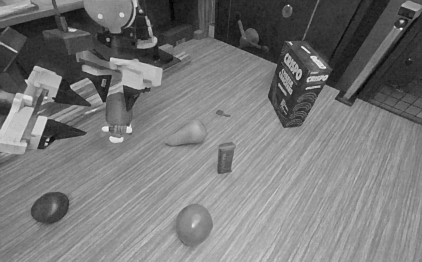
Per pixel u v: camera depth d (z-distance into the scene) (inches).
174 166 20.37
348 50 36.83
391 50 47.01
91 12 10.03
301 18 34.56
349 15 29.70
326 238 15.98
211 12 80.68
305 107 21.41
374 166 20.50
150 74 13.30
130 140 22.58
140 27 25.01
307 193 18.51
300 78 19.12
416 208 17.62
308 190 18.71
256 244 15.66
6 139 10.15
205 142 22.47
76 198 18.04
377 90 44.06
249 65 33.49
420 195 18.43
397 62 35.41
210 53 36.15
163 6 90.82
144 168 20.18
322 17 32.27
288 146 22.17
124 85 14.01
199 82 30.12
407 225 16.66
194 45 38.22
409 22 43.44
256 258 15.03
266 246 15.57
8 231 16.15
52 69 72.41
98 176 19.53
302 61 18.68
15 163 20.45
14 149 10.46
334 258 15.06
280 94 23.58
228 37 48.45
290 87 21.13
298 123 23.55
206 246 15.55
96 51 11.92
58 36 9.71
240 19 43.24
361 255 15.20
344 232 16.28
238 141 22.60
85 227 16.41
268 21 39.05
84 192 18.42
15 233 16.06
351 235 16.14
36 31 63.46
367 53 51.99
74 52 10.29
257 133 23.41
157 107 26.32
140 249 15.38
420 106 40.57
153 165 20.43
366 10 28.08
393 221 16.88
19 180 19.19
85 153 21.34
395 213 17.33
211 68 32.76
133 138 22.78
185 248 15.45
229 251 15.33
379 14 42.14
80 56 14.94
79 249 15.35
